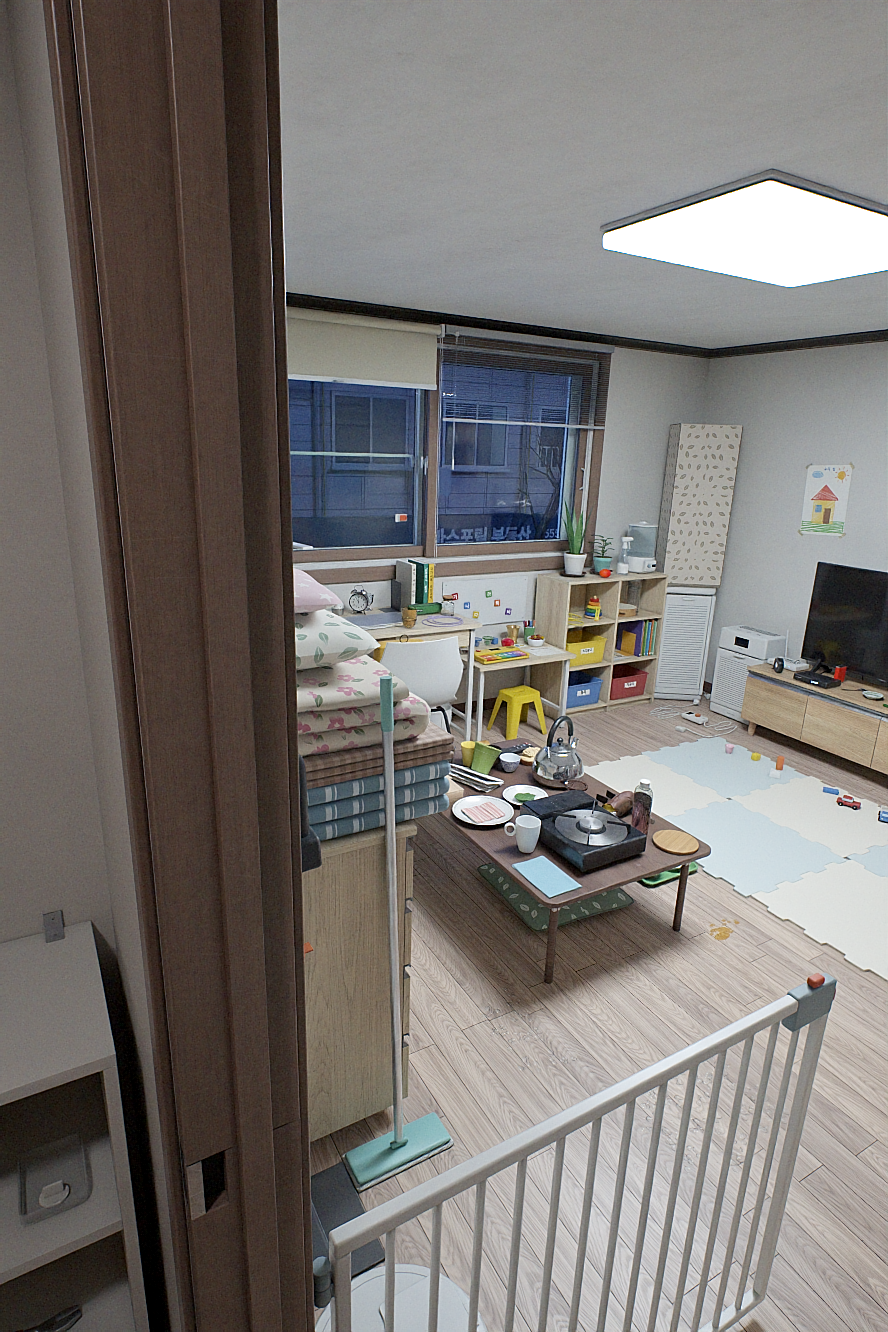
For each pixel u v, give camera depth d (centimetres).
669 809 342.9
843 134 153.0
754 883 286.0
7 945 107.0
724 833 322.9
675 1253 153.9
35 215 80.7
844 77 130.1
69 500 87.6
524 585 453.9
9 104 83.3
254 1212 64.9
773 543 456.9
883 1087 196.3
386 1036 172.9
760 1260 139.9
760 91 136.1
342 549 395.5
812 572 436.7
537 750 310.9
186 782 52.7
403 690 154.2
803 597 443.7
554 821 246.1
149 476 46.1
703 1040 107.9
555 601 438.8
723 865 297.8
